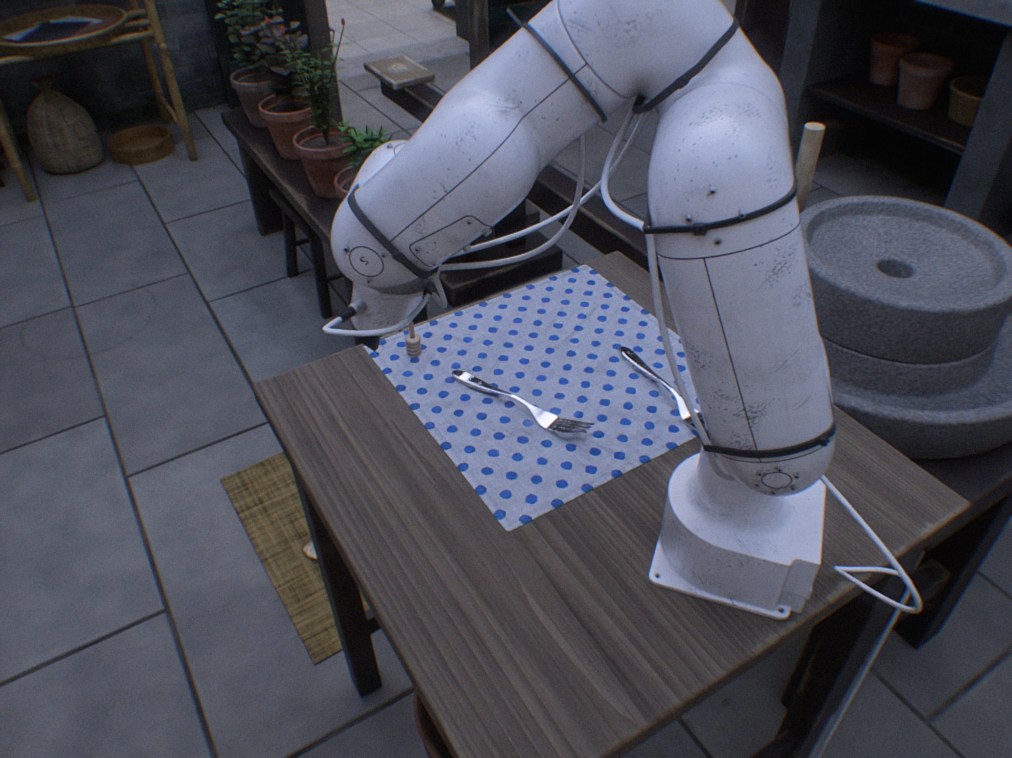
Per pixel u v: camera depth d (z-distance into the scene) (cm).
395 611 72.0
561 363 99.0
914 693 138.2
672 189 41.4
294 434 90.3
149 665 145.5
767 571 67.4
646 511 80.5
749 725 134.6
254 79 238.7
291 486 179.0
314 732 135.2
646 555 76.3
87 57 324.9
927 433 94.8
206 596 157.0
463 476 84.8
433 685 66.3
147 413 199.7
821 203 114.8
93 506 175.9
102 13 304.0
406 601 72.8
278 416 92.7
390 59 261.7
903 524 78.4
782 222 40.9
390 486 83.8
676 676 66.5
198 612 154.2
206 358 216.7
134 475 183.6
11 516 173.9
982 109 227.2
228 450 188.9
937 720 134.3
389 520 80.3
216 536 168.8
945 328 95.4
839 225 113.9
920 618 140.7
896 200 115.1
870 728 133.6
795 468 50.3
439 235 51.7
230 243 265.0
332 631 150.0
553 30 47.0
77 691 141.6
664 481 83.6
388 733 134.9
